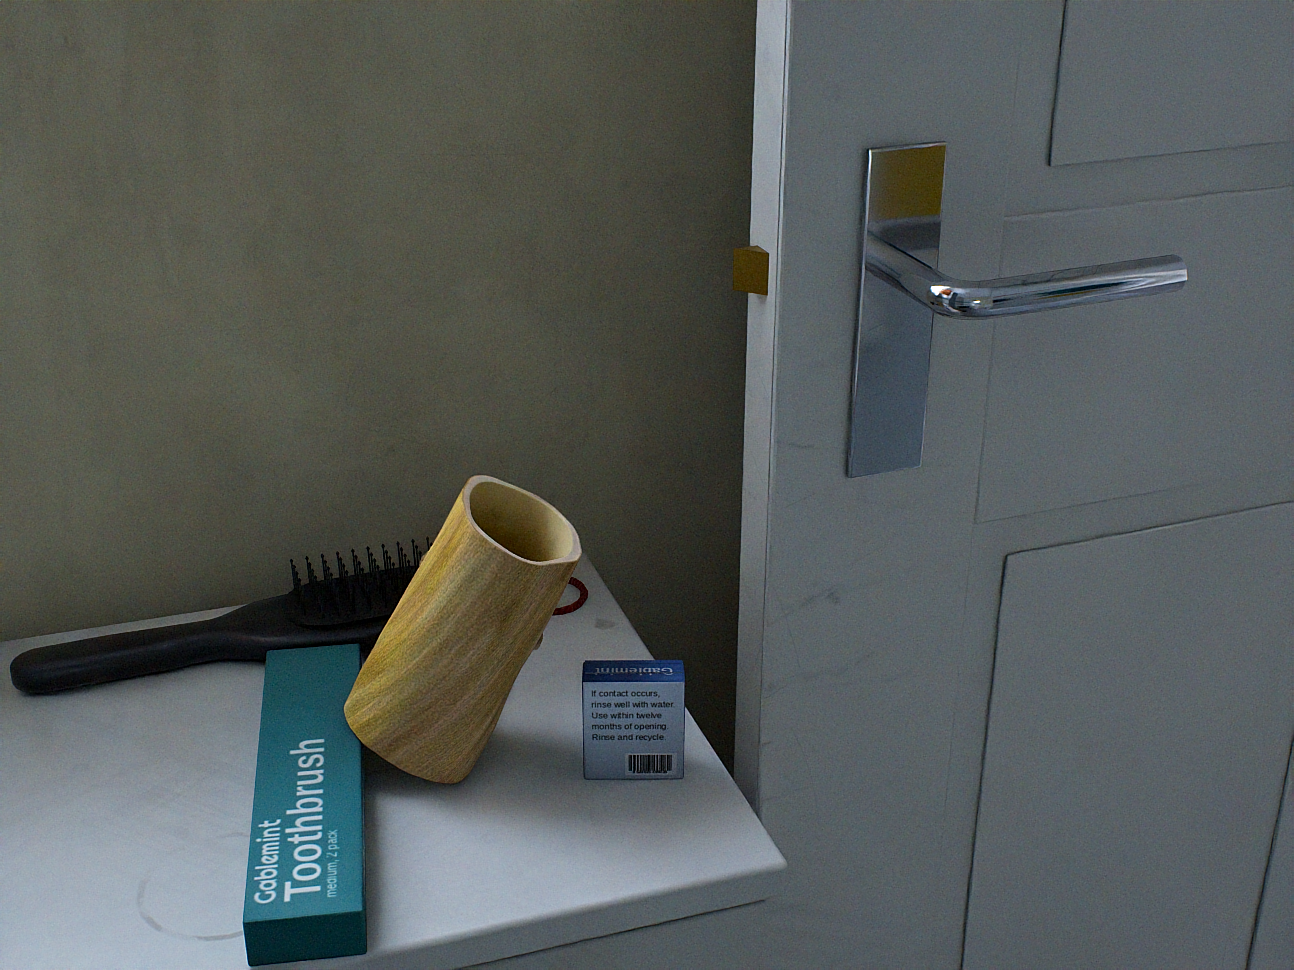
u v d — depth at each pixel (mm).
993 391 797
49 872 674
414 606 698
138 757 748
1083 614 881
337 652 789
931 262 750
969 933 952
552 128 846
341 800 682
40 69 756
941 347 776
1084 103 750
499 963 660
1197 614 912
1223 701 948
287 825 667
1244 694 952
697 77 860
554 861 680
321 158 814
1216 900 1021
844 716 849
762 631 812
